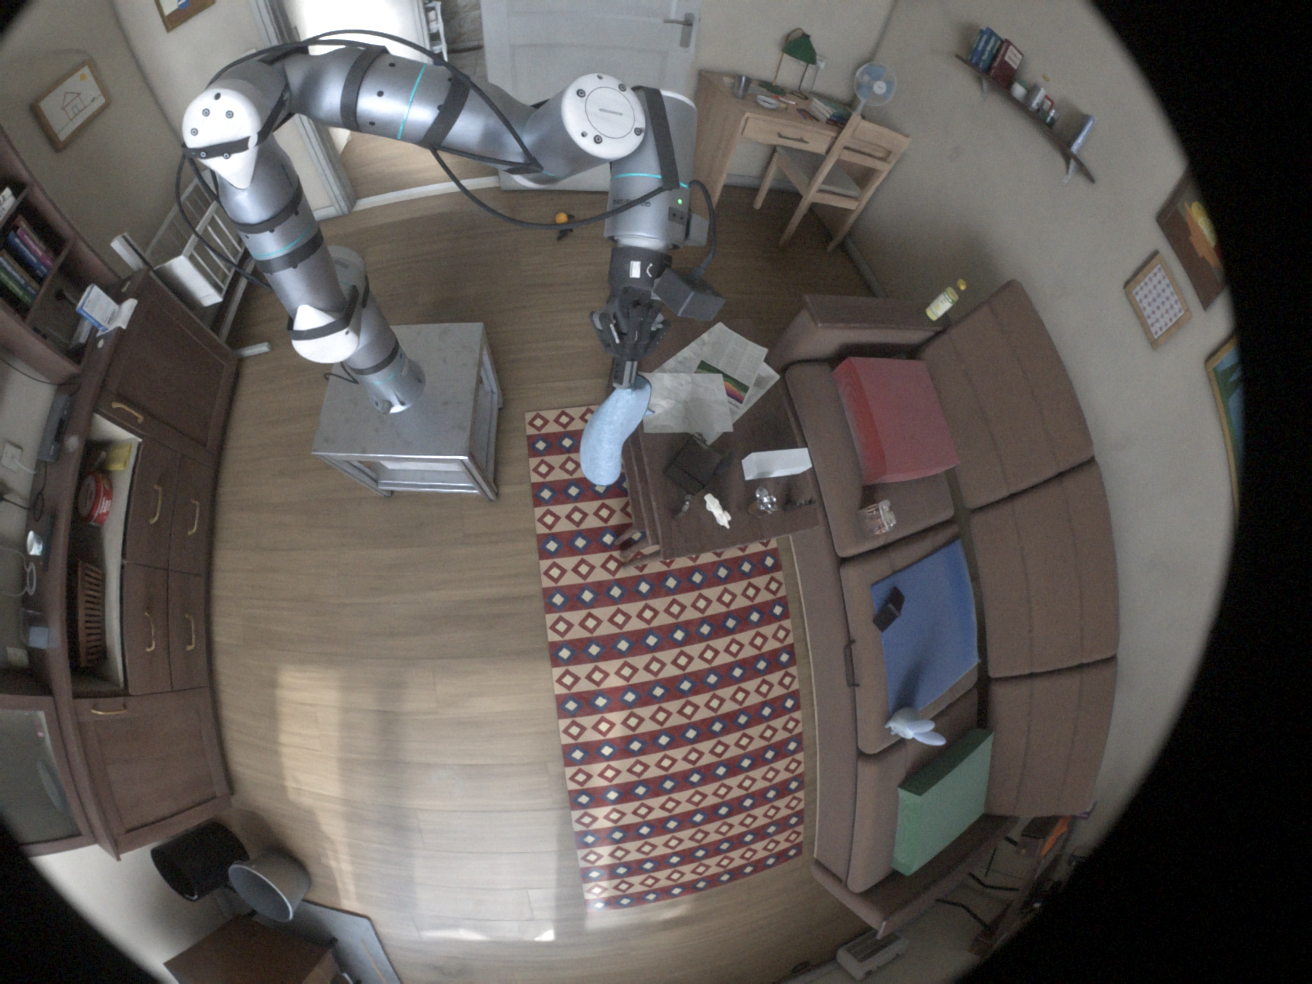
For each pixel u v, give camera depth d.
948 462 0.865
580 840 0.874
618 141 0.342
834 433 1.020
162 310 1.002
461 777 0.973
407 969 0.495
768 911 0.644
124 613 0.685
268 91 0.243
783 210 2.033
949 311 1.282
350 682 1.085
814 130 1.230
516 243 1.832
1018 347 0.689
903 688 0.713
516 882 0.792
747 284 1.755
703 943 0.598
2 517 0.388
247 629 1.123
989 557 0.774
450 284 1.728
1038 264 0.722
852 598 0.863
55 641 0.385
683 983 0.465
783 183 2.060
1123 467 0.413
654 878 0.789
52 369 0.622
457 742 1.025
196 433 1.207
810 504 0.698
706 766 0.979
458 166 2.139
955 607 0.784
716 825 0.875
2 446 0.421
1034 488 0.646
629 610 1.203
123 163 0.820
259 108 0.238
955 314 1.249
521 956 0.601
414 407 0.950
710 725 1.040
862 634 0.807
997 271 0.948
